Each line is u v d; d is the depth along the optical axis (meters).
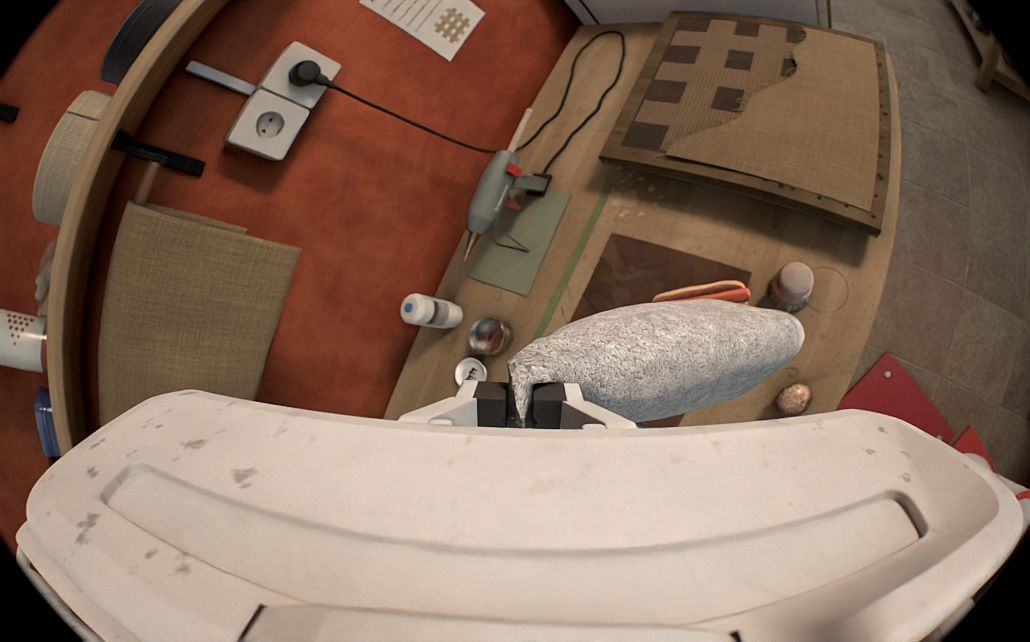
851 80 0.312
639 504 0.051
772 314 0.216
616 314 0.186
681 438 0.070
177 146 0.318
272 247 0.362
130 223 0.232
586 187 0.589
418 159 0.609
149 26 0.135
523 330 0.604
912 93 0.636
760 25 0.393
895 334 0.701
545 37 0.666
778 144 0.379
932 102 0.585
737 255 0.448
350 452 0.064
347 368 0.677
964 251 0.566
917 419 0.601
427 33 0.488
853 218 0.322
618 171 0.563
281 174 0.449
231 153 0.380
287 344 0.563
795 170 0.366
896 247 0.722
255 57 0.331
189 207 0.367
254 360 0.389
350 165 0.524
